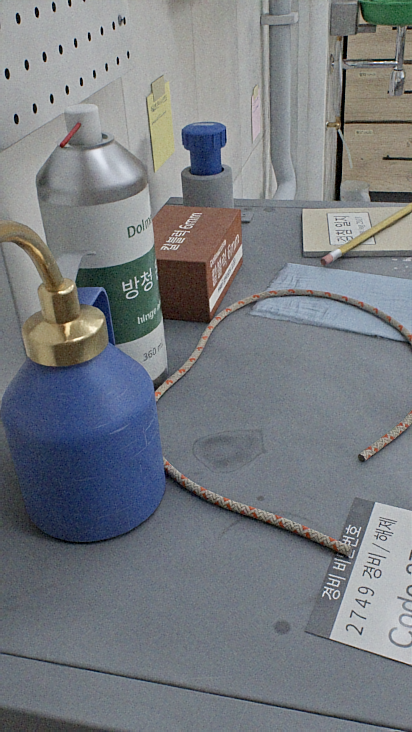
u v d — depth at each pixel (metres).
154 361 0.465
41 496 0.354
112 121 0.622
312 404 0.457
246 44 1.128
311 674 0.298
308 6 2.140
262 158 1.346
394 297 0.567
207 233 0.570
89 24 0.510
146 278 0.434
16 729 0.302
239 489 0.395
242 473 0.406
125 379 0.346
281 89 1.274
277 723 0.281
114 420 0.335
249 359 0.506
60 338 0.324
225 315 0.556
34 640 0.320
